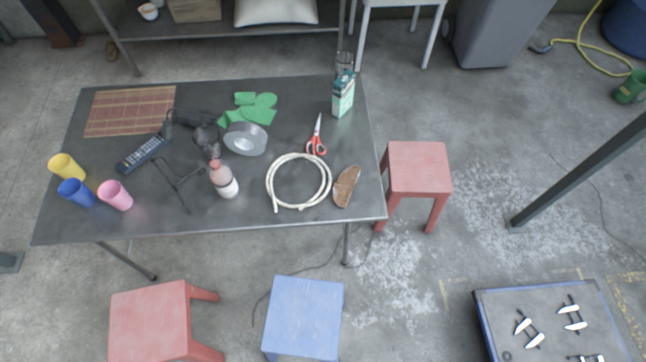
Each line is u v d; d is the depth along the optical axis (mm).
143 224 1163
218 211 1190
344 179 1244
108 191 1152
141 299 1320
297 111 1407
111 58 2535
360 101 1437
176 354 1232
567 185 1523
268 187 1226
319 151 1315
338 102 1313
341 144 1332
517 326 1527
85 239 1135
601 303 1583
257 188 1235
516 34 2269
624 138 1234
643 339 1687
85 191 1138
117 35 2192
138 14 2316
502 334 1514
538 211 1764
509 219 1981
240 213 1188
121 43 2236
